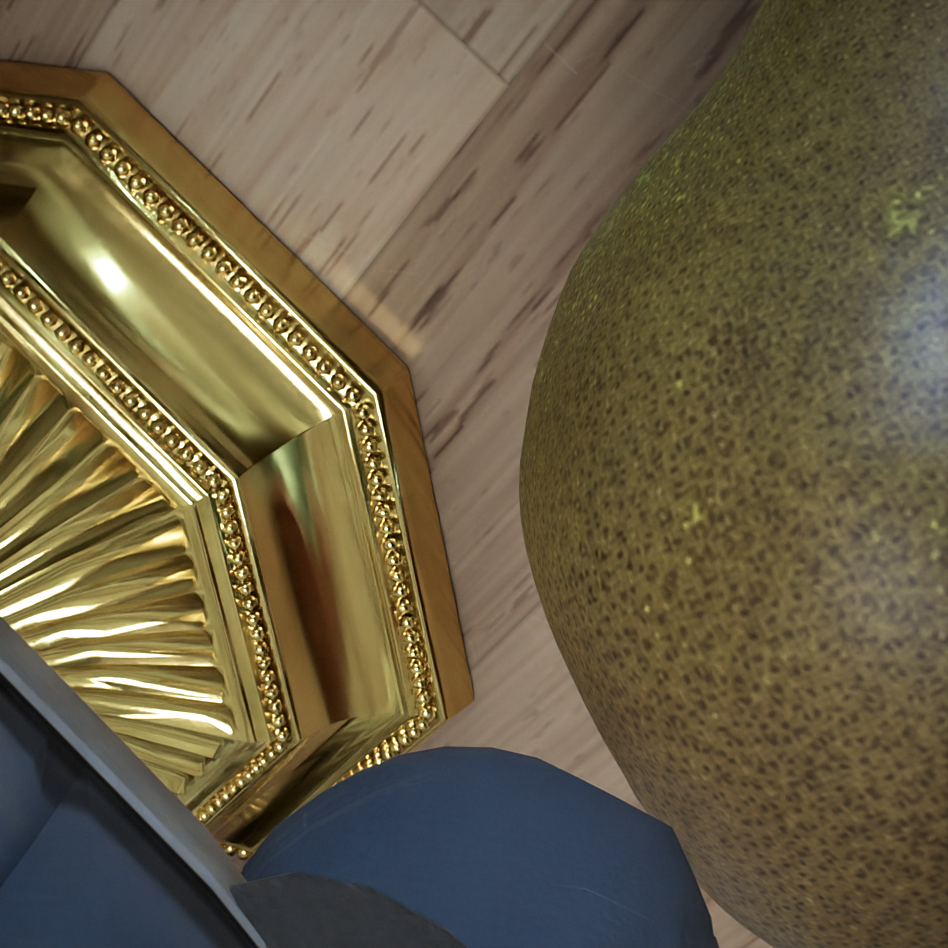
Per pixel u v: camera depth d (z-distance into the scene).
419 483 0.329
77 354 0.317
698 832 0.228
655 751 0.224
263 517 0.323
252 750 0.339
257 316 0.320
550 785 0.092
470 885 0.086
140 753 0.343
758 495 0.210
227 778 0.346
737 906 0.235
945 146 0.212
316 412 0.321
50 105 0.321
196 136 0.320
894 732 0.210
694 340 0.216
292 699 0.335
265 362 0.321
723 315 0.215
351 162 0.310
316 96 0.307
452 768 0.092
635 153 0.288
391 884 0.087
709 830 0.226
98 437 0.319
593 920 0.086
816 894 0.225
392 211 0.310
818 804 0.216
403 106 0.301
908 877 0.218
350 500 0.327
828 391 0.208
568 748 0.345
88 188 0.320
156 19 0.313
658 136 0.285
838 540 0.207
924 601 0.206
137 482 0.319
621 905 0.088
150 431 0.318
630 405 0.219
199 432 0.318
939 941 0.224
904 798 0.213
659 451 0.216
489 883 0.086
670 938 0.089
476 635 0.343
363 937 0.052
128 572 0.325
